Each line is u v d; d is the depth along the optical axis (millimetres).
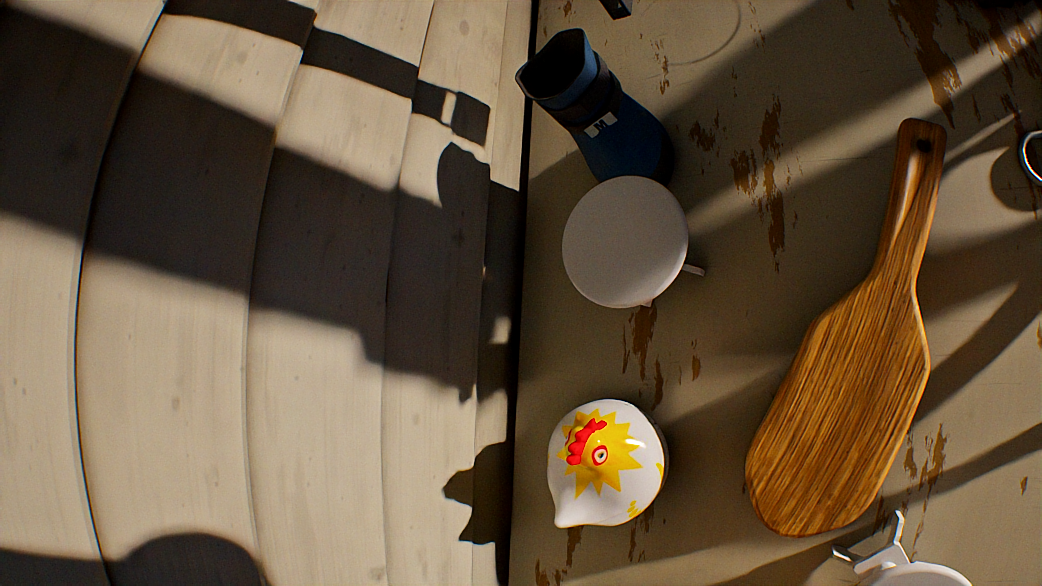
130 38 82
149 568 88
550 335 260
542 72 191
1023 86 79
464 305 244
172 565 96
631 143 194
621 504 170
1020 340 88
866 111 141
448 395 233
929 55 114
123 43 81
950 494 101
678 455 195
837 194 153
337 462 170
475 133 252
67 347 76
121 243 96
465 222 246
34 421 62
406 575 199
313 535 154
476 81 252
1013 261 92
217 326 126
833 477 120
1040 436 74
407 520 205
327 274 172
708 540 175
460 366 241
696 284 200
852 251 148
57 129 68
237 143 130
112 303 94
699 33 204
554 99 174
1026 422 81
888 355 113
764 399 170
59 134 69
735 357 182
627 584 200
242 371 134
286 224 156
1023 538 67
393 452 203
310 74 159
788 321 167
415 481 211
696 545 179
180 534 103
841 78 149
